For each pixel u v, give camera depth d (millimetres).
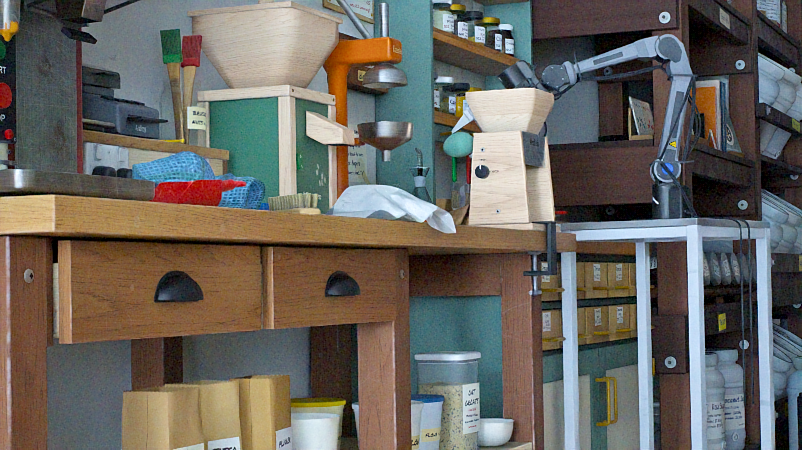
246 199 2183
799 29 6500
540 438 3332
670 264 4481
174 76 2731
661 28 4474
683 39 4499
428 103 3853
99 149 2377
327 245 2416
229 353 3216
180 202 1968
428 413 2909
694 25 5444
